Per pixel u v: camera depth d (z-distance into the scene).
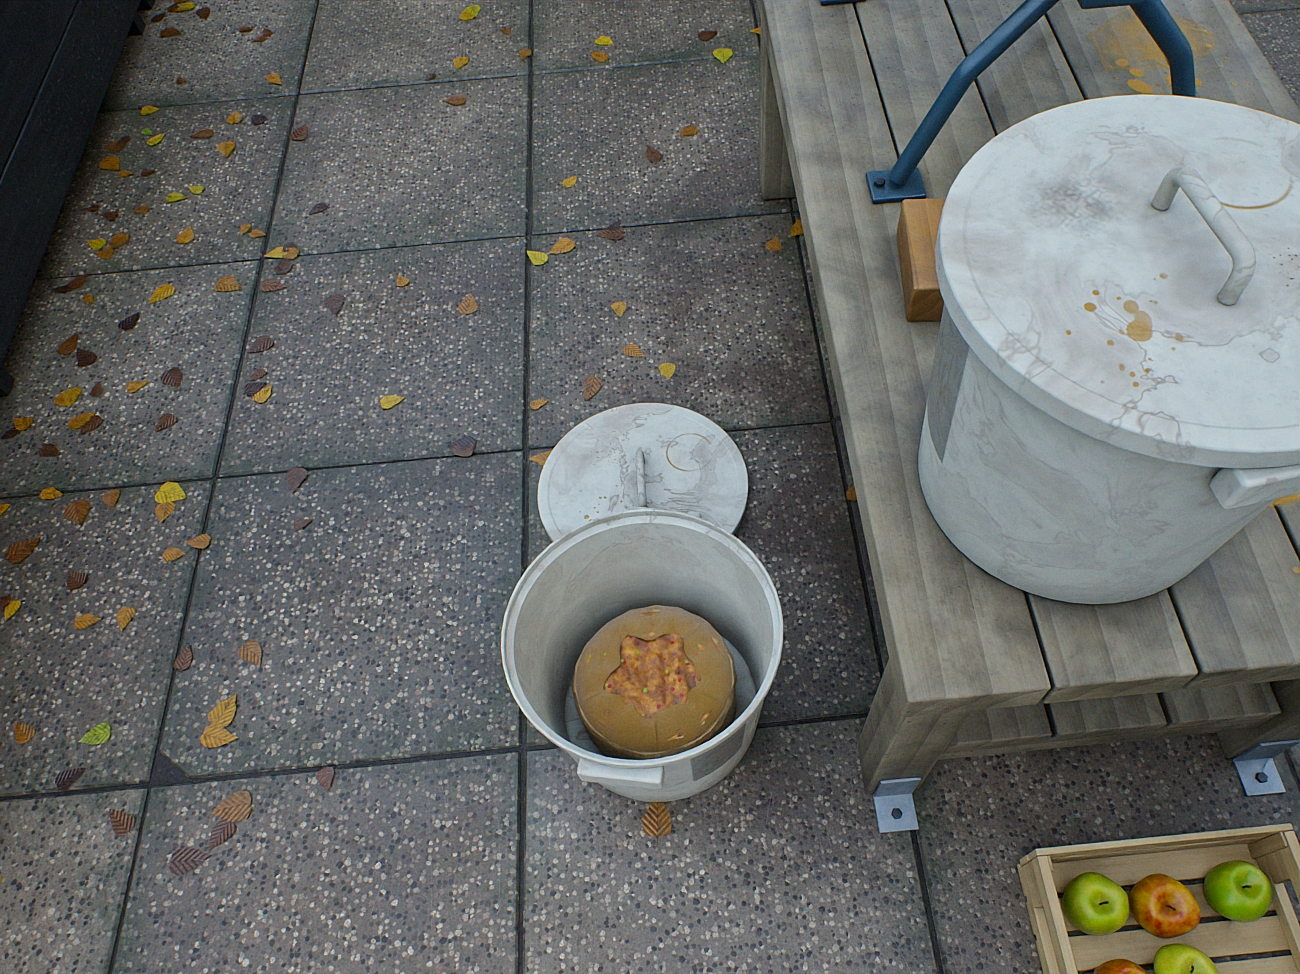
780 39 1.117
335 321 1.543
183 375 1.495
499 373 1.475
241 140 1.789
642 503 1.295
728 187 1.675
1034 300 0.551
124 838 1.127
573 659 1.191
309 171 1.737
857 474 0.818
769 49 1.144
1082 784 1.121
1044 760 1.137
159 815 1.140
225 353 1.516
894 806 1.111
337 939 1.061
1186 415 0.506
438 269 1.596
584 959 1.042
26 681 1.235
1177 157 0.610
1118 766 1.130
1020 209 0.590
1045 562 0.680
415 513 1.349
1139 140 0.620
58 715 1.209
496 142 1.761
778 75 1.086
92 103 1.745
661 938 1.050
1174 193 0.574
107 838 1.128
